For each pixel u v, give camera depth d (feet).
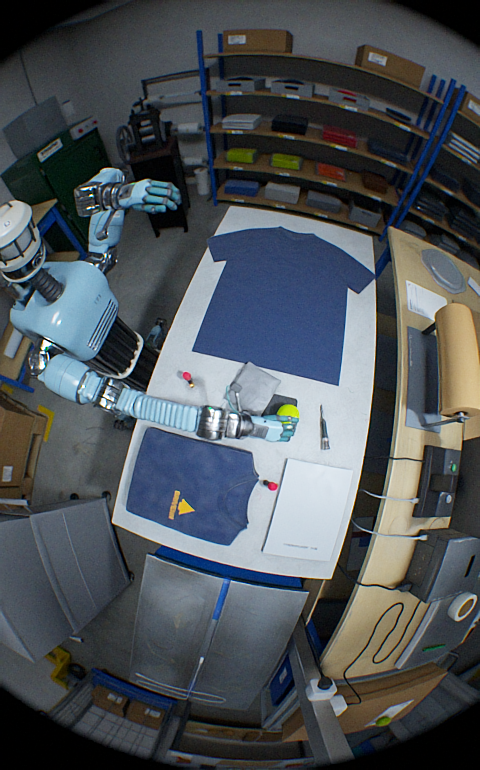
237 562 1.931
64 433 4.784
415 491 1.828
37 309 1.772
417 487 1.839
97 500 3.843
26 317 1.772
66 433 4.786
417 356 2.238
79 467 4.553
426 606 1.353
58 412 4.938
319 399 2.448
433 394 2.108
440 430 1.989
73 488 4.383
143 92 3.523
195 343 2.619
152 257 6.384
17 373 4.495
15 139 2.020
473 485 1.256
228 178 7.186
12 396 5.022
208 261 3.008
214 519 1.926
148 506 1.938
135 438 2.306
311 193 6.444
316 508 2.064
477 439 1.381
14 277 1.252
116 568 3.392
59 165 3.446
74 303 1.935
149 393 2.456
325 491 2.115
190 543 1.987
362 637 1.306
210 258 3.026
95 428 4.855
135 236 6.736
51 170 3.311
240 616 1.800
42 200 3.902
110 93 3.405
